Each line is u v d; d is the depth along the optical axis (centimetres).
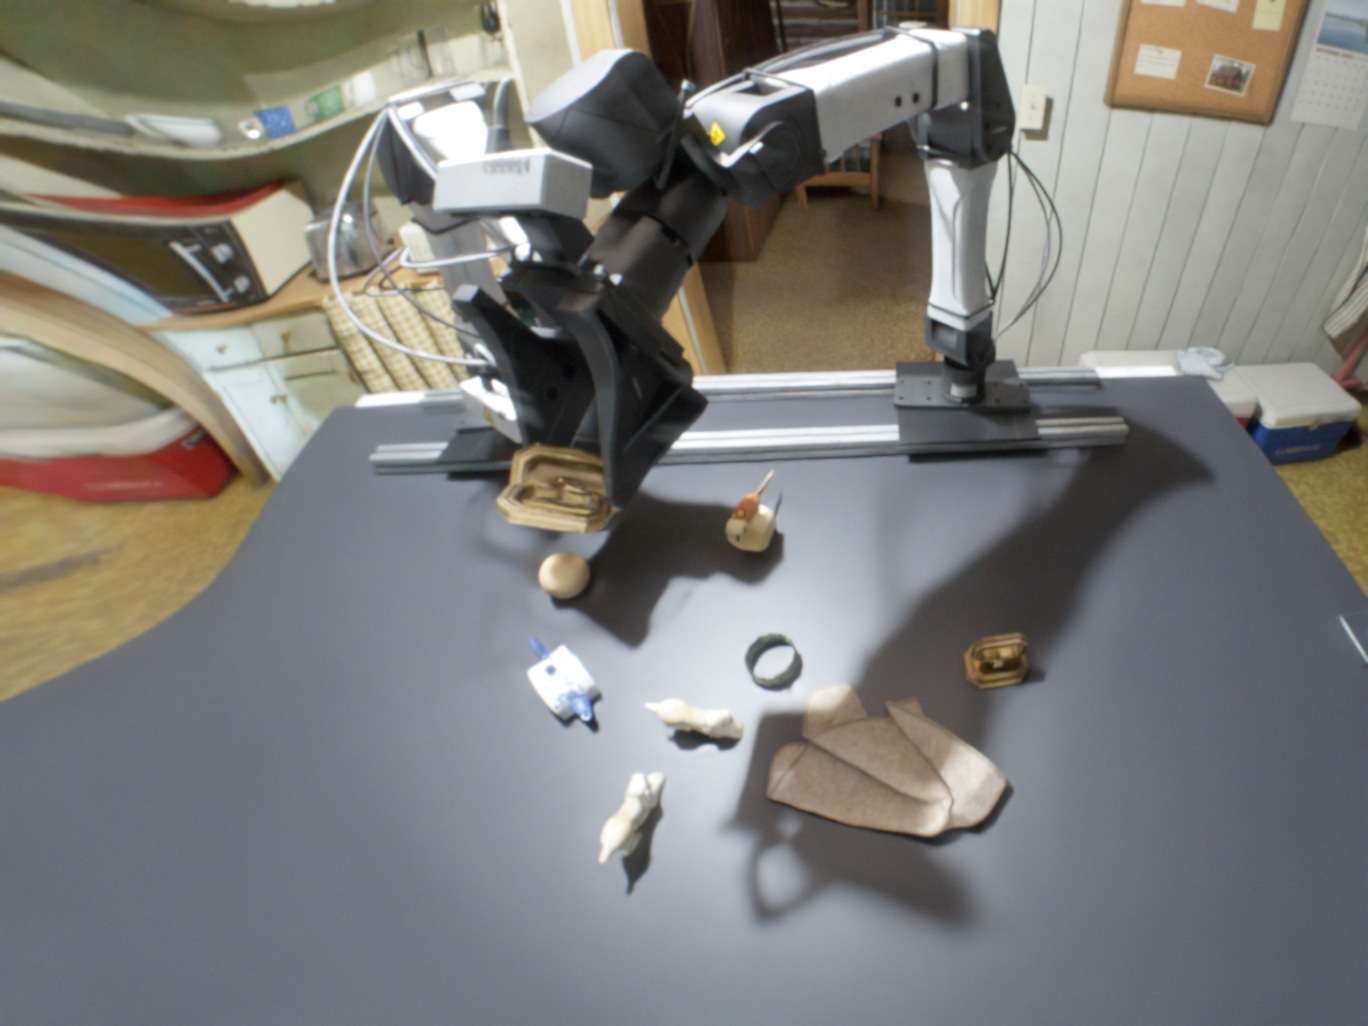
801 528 62.4
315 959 24.0
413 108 35.2
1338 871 37.4
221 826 28.2
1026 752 45.1
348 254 107.6
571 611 51.6
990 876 37.6
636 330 24.6
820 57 520.6
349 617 46.3
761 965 31.7
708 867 36.3
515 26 93.6
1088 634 54.3
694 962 31.2
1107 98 143.5
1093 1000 31.3
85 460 125.8
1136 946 34.1
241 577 45.1
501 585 52.8
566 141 23.8
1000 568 60.0
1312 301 203.3
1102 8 129.2
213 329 100.0
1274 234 181.2
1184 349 212.3
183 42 86.0
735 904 34.6
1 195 101.4
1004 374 83.1
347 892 26.7
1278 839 39.7
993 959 33.3
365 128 112.9
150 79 89.4
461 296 23.8
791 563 58.6
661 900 34.0
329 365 119.0
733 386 77.8
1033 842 39.6
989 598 56.9
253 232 95.2
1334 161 164.2
